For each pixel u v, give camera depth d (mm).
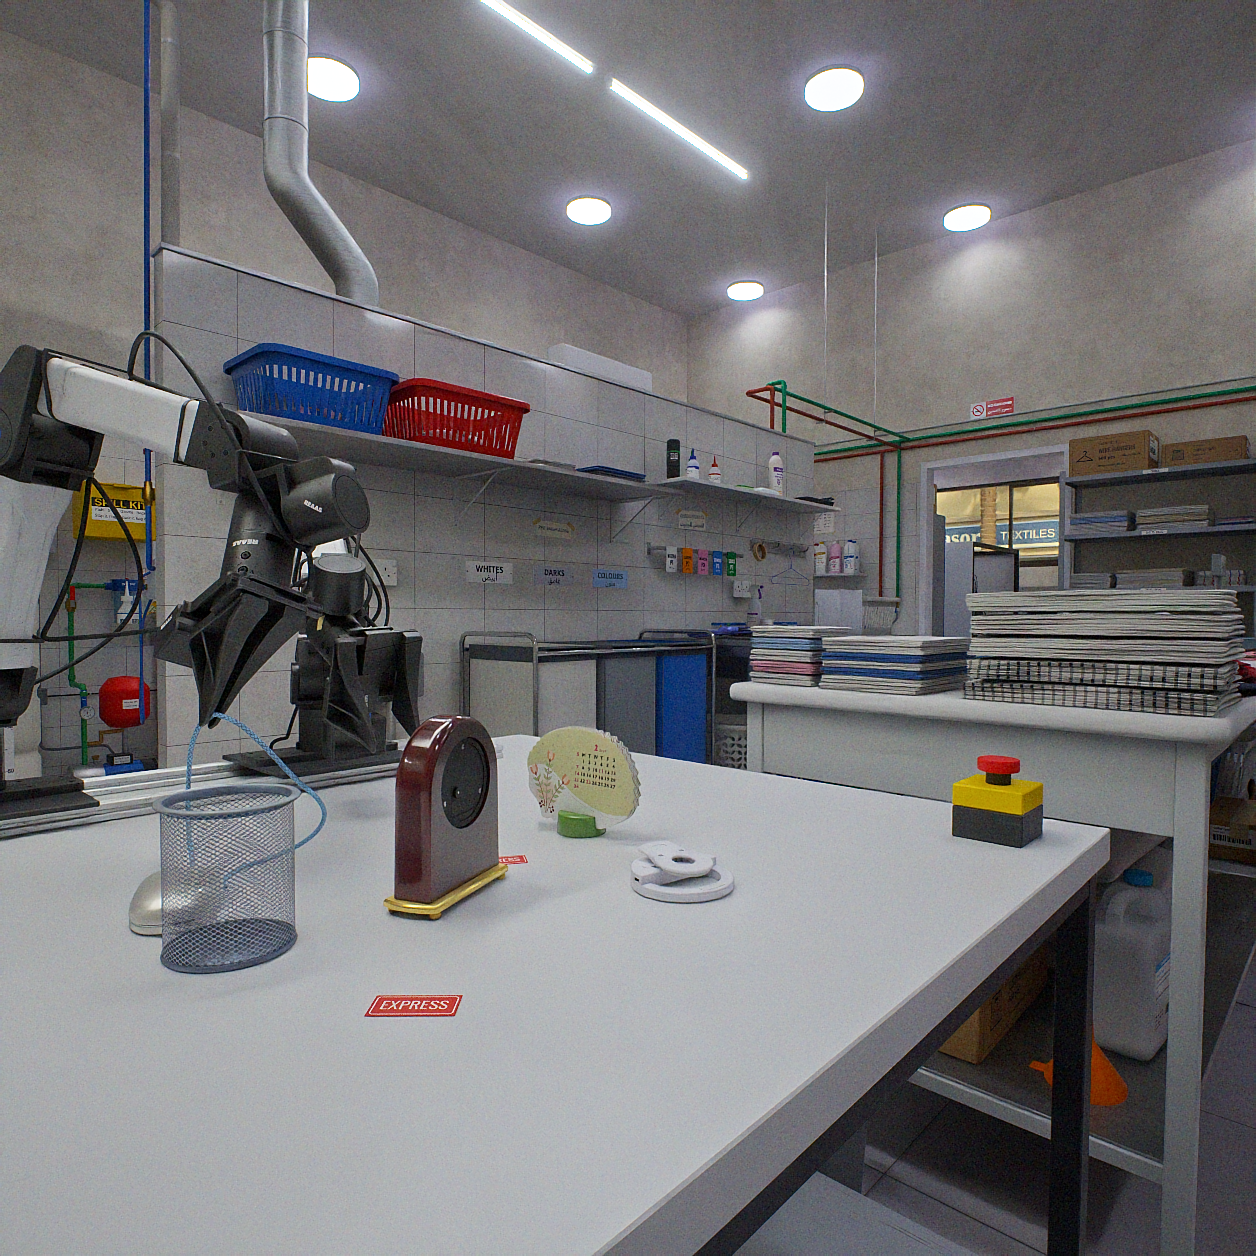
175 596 2262
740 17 3727
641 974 494
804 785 1051
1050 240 5391
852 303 6405
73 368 746
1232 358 4718
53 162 3955
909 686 1291
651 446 3712
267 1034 420
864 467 6360
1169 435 4945
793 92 4267
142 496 2290
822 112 4436
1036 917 648
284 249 4805
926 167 4975
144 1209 294
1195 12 3655
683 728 3228
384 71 4109
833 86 4130
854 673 1360
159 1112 353
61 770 4043
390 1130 342
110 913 588
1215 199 4757
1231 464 4415
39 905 602
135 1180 309
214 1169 316
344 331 2611
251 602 637
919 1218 1283
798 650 1511
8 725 849
